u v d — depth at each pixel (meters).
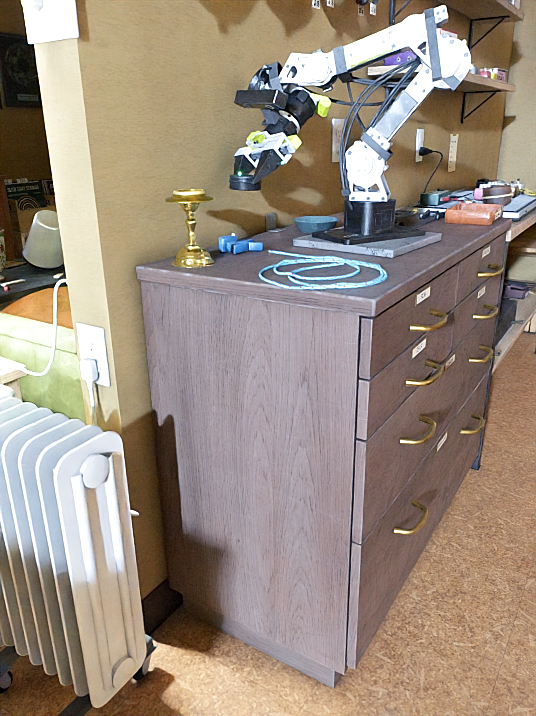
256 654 1.250
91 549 0.938
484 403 1.748
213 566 1.224
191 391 1.100
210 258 1.071
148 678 1.199
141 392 1.148
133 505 1.188
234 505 1.132
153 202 1.084
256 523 1.114
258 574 1.156
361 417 0.917
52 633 1.025
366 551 1.027
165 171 1.096
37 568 1.024
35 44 0.935
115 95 0.967
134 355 1.113
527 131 3.235
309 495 1.020
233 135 1.250
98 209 0.979
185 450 1.160
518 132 3.260
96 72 0.927
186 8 1.068
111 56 0.946
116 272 1.037
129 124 1.003
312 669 1.185
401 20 1.877
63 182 0.997
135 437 1.157
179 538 1.257
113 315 1.050
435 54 1.055
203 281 0.989
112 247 1.019
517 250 3.089
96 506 0.943
